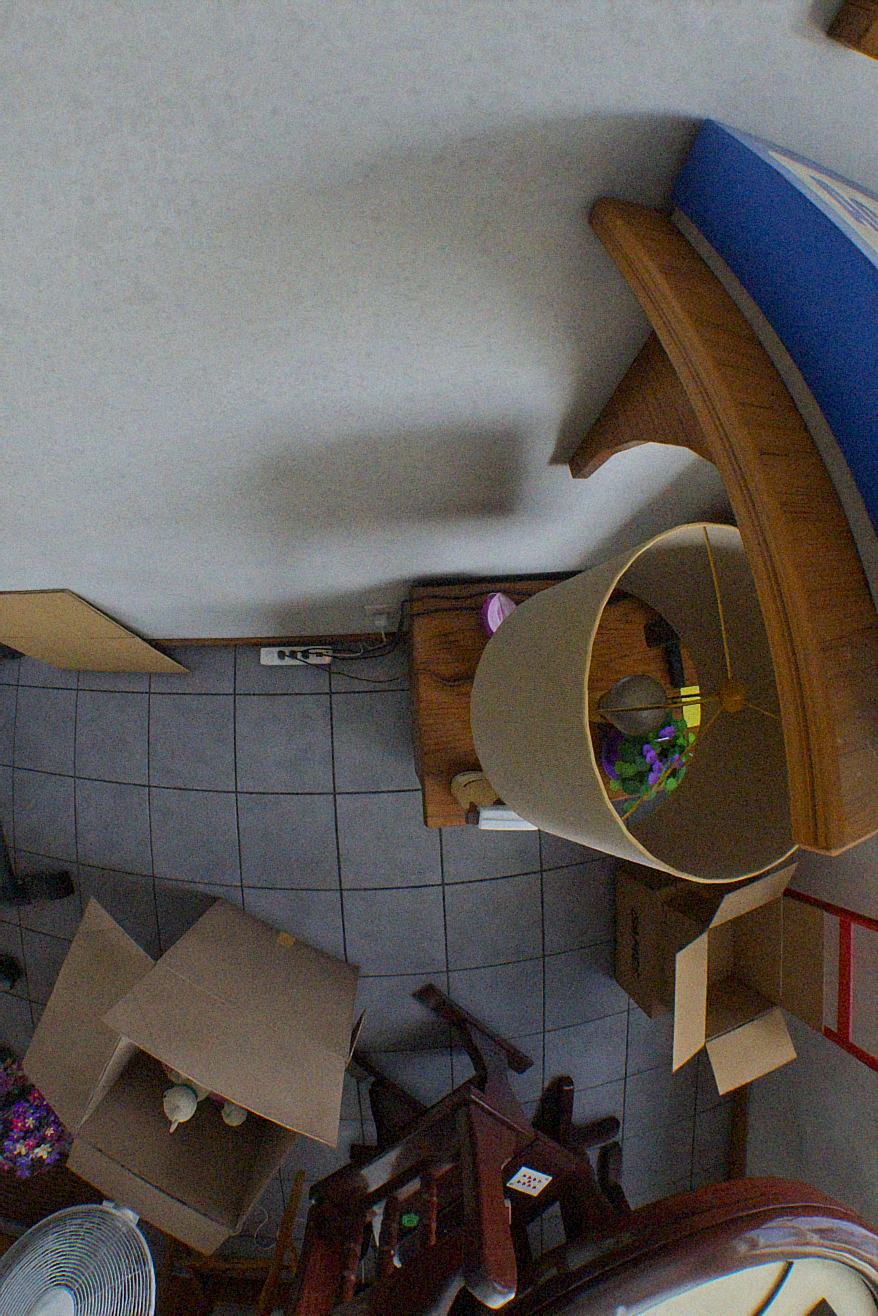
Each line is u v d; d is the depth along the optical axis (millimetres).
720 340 122
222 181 149
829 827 73
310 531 550
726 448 117
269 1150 565
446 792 646
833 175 105
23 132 99
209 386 286
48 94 90
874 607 90
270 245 187
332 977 893
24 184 120
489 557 684
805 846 80
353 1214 361
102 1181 432
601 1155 700
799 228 88
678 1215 270
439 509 511
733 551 298
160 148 126
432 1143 479
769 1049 508
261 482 425
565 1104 751
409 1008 943
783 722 94
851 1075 452
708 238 131
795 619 92
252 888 1067
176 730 1216
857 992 529
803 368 104
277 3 81
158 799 1141
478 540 612
